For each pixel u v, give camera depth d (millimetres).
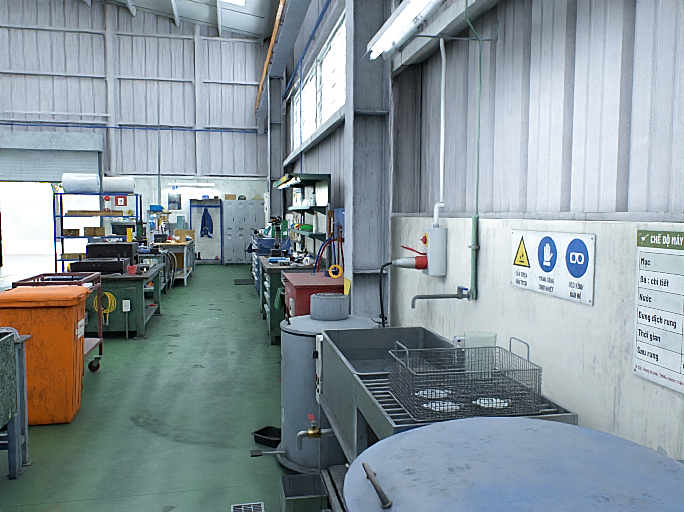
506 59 2711
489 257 2529
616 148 1950
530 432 1352
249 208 16013
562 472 1126
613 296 1716
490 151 2910
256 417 4128
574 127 2184
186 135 16177
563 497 1038
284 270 6189
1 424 2953
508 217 2641
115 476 3200
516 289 2294
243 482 3133
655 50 1775
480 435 1331
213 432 3843
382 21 3869
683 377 1450
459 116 3266
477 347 2010
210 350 6130
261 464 3358
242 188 16383
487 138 2916
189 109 16144
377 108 3903
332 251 6232
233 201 15916
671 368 1488
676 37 1691
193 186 16122
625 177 1940
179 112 16099
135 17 15712
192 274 13287
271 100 11420
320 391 2972
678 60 1685
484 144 2951
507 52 2701
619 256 1688
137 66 15805
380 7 3859
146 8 15152
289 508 2650
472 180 3105
